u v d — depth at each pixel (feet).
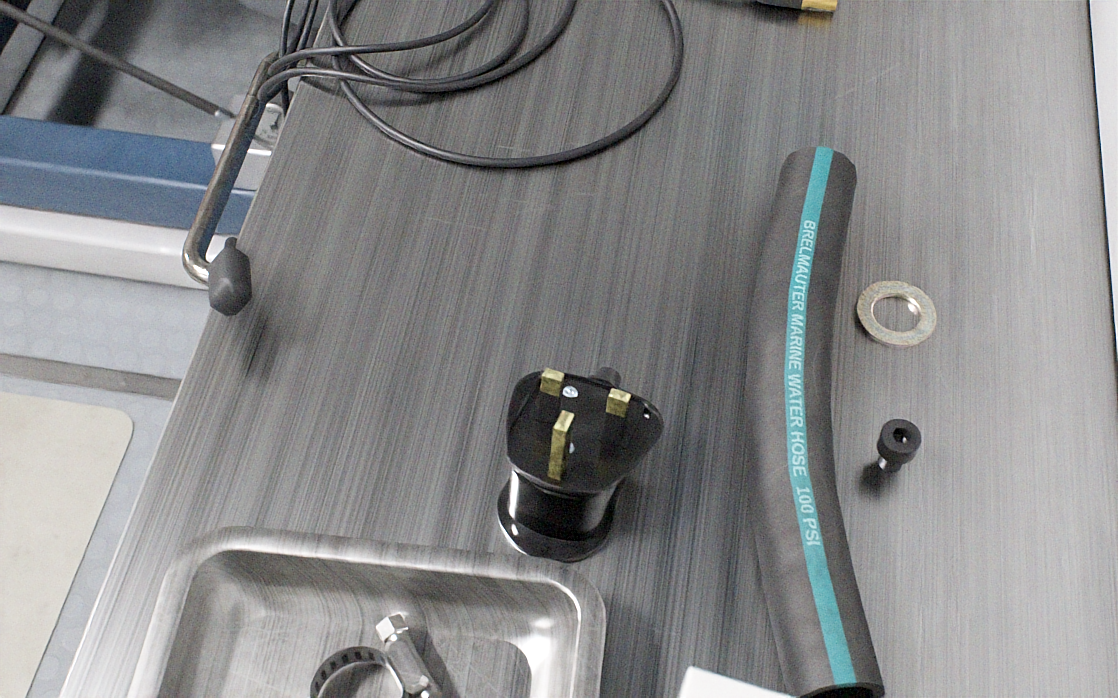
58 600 4.422
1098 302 1.582
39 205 4.996
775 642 1.339
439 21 1.837
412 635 1.324
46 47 5.883
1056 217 1.654
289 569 1.323
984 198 1.670
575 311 1.565
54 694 4.249
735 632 1.344
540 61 1.796
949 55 1.812
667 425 1.479
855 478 1.445
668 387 1.507
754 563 1.387
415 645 1.292
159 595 1.284
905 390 1.509
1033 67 1.801
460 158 1.683
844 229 1.558
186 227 4.961
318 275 1.590
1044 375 1.523
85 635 1.334
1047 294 1.587
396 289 1.580
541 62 1.795
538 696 1.288
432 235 1.626
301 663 1.307
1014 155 1.711
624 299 1.575
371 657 1.291
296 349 1.530
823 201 1.548
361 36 1.819
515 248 1.616
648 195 1.666
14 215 5.051
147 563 1.378
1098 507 1.429
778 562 1.306
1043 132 1.735
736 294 1.582
